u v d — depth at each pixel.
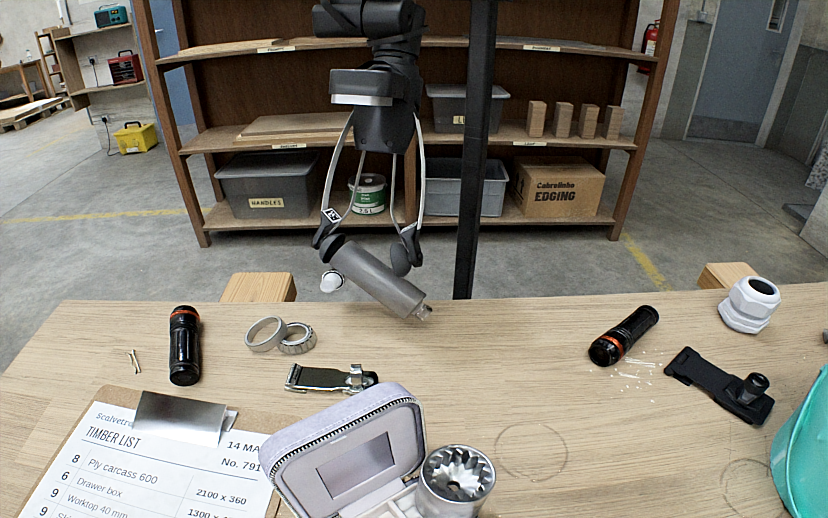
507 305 0.491
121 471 0.288
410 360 0.419
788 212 2.210
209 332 0.445
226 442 0.325
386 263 1.735
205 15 1.485
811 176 2.597
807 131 3.033
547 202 1.789
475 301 0.498
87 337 0.426
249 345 0.412
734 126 3.406
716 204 2.276
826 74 2.700
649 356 0.416
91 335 0.430
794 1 2.609
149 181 2.525
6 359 1.182
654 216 2.117
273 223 1.786
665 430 0.336
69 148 3.341
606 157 1.933
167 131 1.469
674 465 0.305
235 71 1.652
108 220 2.073
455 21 1.569
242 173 1.676
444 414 0.363
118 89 2.912
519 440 0.338
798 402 0.344
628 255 1.793
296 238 1.899
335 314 0.477
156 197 2.307
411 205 1.737
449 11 1.542
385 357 0.422
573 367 0.408
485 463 0.248
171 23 2.395
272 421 0.348
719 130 3.437
